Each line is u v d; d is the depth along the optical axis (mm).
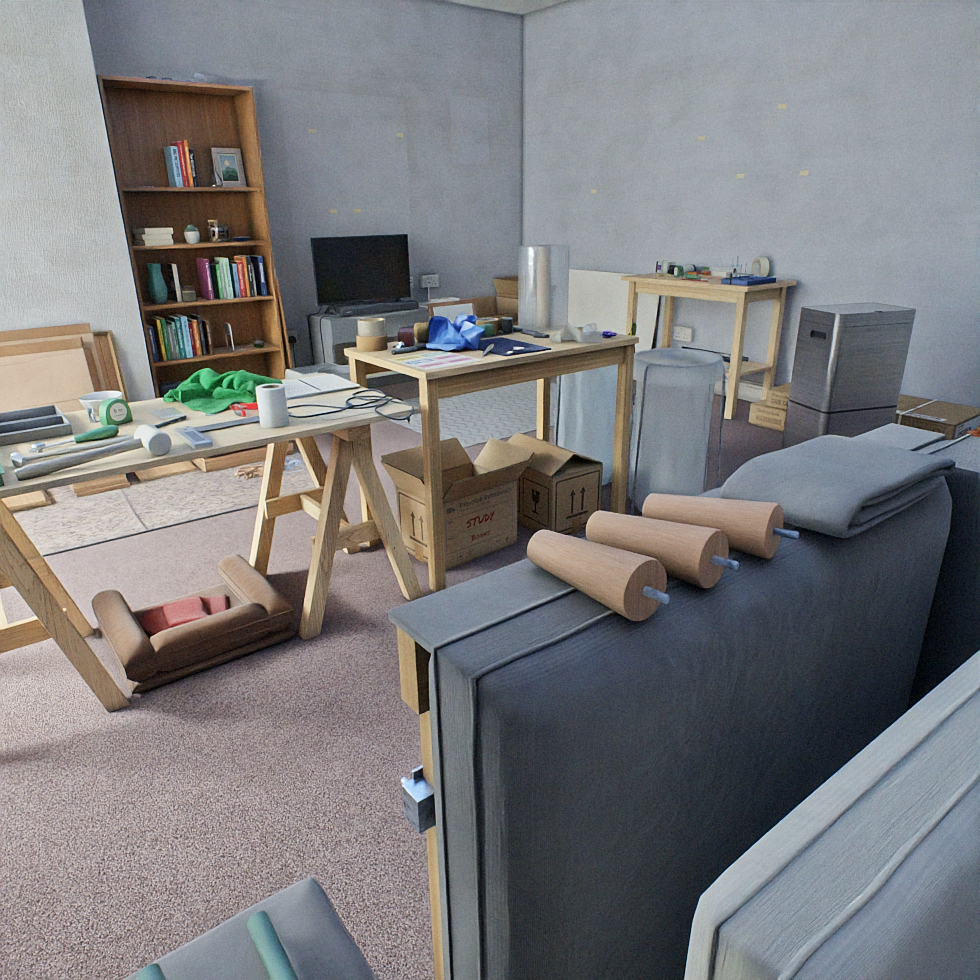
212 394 2148
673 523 660
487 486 2486
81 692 1889
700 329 4732
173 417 1972
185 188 4039
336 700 1843
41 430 1795
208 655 1959
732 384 4101
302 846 1422
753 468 813
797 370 3146
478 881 593
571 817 567
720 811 720
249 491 3195
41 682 1931
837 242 3912
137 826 1475
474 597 640
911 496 798
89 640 2117
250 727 1751
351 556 2602
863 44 3591
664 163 4658
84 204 3693
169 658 1889
